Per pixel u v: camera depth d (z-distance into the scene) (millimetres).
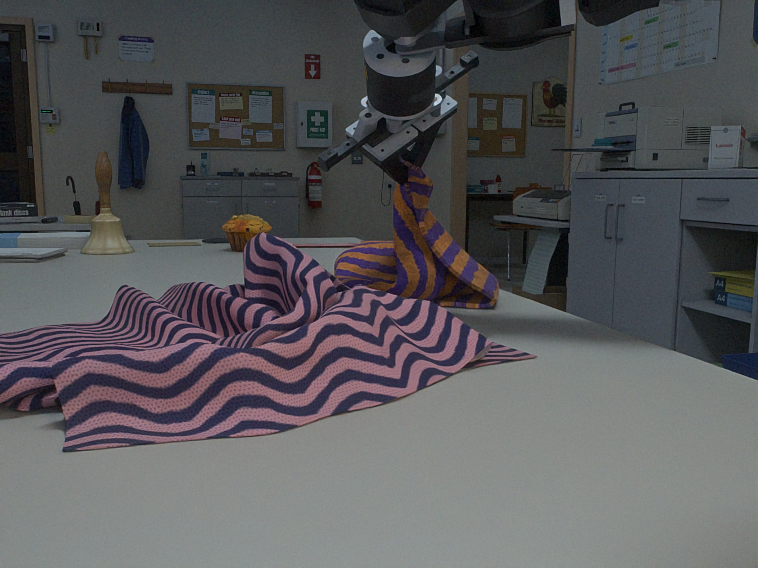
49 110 6434
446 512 264
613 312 3152
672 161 3056
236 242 1192
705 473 301
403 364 427
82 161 6587
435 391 415
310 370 377
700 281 2761
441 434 345
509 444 332
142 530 249
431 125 627
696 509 268
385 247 754
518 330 586
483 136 7473
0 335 543
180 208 6855
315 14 6898
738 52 3134
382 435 343
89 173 6616
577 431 350
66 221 2414
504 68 7433
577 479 294
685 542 243
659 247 2828
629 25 3893
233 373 347
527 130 7593
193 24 6647
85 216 2414
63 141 6524
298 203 7120
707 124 3071
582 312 3403
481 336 474
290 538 244
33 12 6317
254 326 518
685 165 3074
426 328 472
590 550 237
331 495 277
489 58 7379
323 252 1203
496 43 522
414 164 674
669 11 3562
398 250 681
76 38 6429
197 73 6717
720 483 291
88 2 6410
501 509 266
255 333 433
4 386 357
